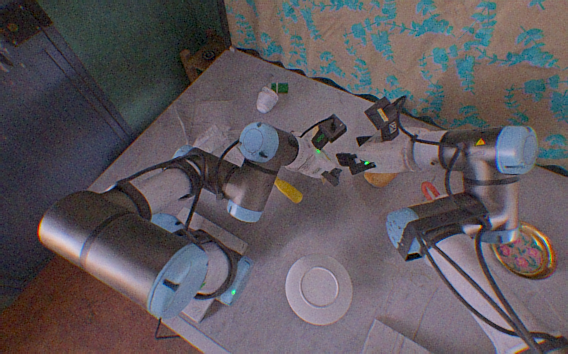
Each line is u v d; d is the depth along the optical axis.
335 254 0.704
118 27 1.205
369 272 0.682
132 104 1.453
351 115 0.919
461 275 0.319
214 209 0.768
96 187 0.806
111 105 1.348
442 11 0.658
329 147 0.860
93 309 1.370
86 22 1.088
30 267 1.395
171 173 0.418
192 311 0.631
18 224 1.233
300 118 0.916
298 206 0.768
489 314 0.289
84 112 1.261
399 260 0.695
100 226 0.282
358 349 0.606
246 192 0.448
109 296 1.397
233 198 0.460
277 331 0.625
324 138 0.559
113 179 0.818
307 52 0.934
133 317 1.350
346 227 0.737
